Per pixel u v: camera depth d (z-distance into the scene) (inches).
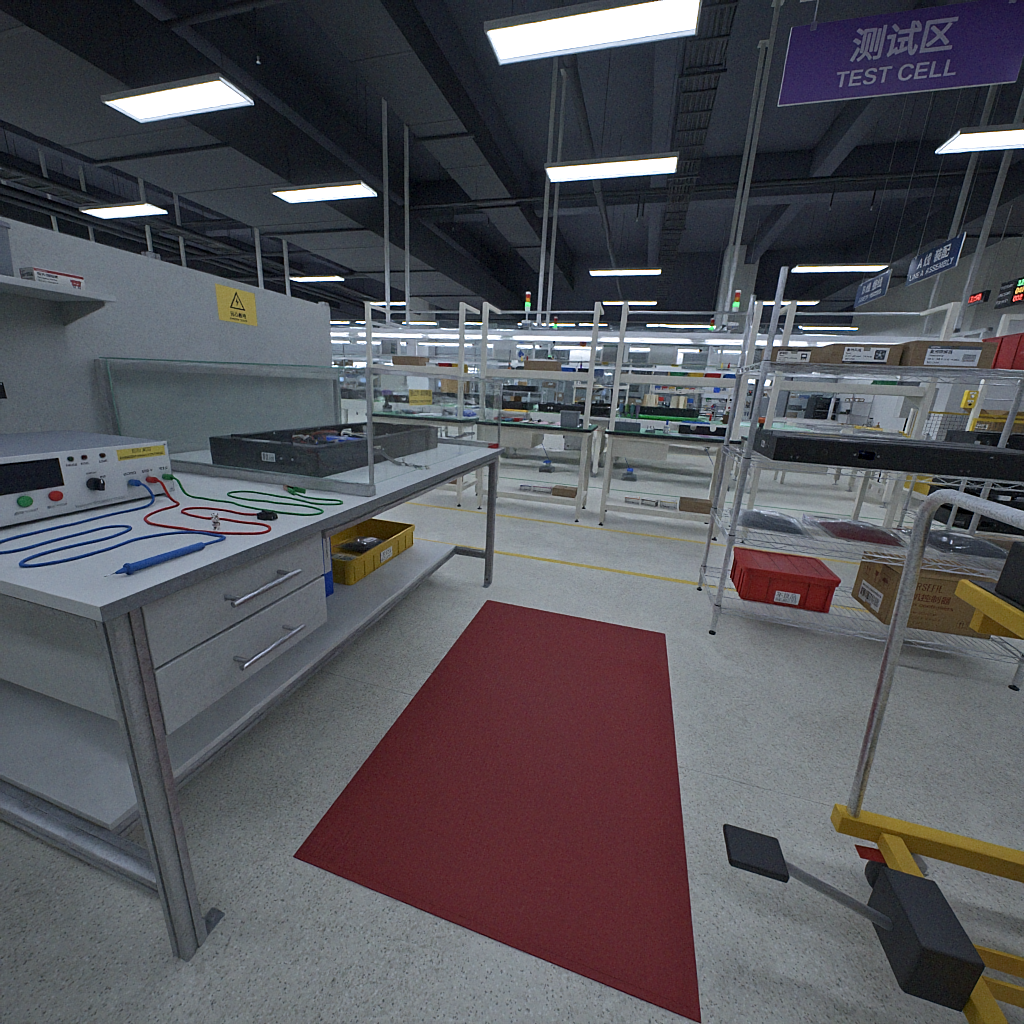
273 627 37.54
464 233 493.39
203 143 170.95
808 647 79.90
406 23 167.11
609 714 60.48
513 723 57.97
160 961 32.80
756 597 83.47
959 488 115.11
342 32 166.22
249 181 202.99
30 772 38.45
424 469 65.18
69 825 35.07
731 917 37.56
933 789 51.22
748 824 45.94
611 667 70.88
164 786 29.43
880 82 76.23
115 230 318.43
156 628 27.86
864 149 291.80
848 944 36.02
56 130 166.05
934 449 67.15
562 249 502.37
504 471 232.09
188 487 48.30
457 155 252.28
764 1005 32.11
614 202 307.90
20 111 154.40
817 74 78.37
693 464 290.00
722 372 263.51
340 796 46.58
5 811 35.89
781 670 72.65
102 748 41.31
